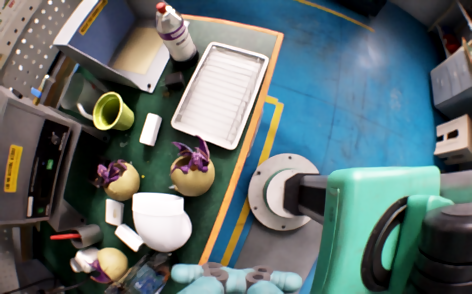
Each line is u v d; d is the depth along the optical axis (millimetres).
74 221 409
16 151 212
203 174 351
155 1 458
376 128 1135
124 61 522
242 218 1121
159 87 492
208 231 401
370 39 1296
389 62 1230
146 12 519
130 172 383
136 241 382
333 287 151
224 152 437
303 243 1036
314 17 1391
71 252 414
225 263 1063
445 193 135
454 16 706
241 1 1499
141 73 502
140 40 533
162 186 434
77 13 331
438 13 924
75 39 363
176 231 320
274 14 1429
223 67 481
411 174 162
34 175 263
